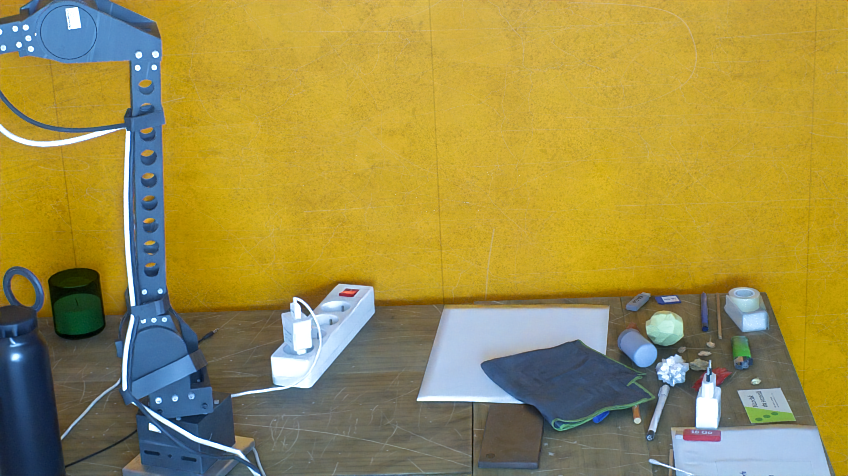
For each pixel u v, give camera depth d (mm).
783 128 2540
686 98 2525
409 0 2475
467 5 2477
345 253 2610
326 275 2623
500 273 2621
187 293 2634
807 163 2559
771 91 2521
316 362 2340
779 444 2143
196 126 2541
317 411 2287
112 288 2631
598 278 2624
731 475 2077
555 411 2221
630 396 2262
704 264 2616
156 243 2086
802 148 2551
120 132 2544
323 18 2484
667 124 2539
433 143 2549
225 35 2493
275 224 2594
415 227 2596
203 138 2547
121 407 2324
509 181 2570
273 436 2229
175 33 2492
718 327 2459
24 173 2567
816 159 2557
